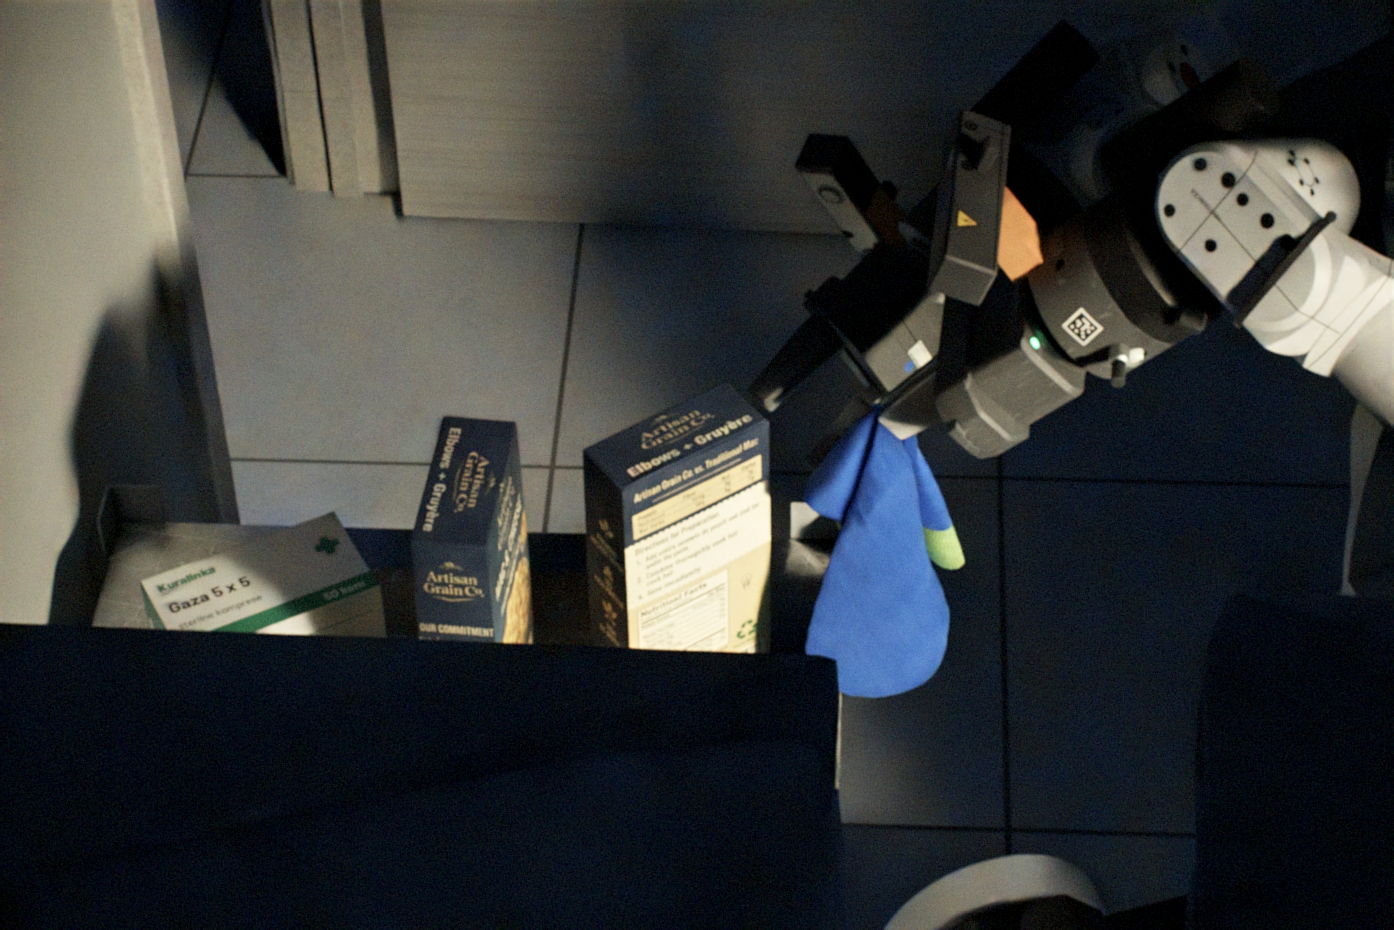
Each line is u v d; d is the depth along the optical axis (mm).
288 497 3183
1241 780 212
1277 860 206
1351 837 206
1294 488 3170
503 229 3478
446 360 3326
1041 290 1712
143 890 200
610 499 1848
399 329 3362
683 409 1878
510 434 1865
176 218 2292
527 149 3406
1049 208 1906
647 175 3416
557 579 2069
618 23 3281
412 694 212
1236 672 219
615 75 3327
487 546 1805
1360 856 204
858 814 2878
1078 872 2617
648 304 3385
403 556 2088
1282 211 1610
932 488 1861
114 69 2161
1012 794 2892
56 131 2010
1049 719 2956
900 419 1813
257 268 3437
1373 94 3540
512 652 215
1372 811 207
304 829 205
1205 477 3184
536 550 2090
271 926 199
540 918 201
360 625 1977
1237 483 3177
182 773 207
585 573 2073
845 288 1892
